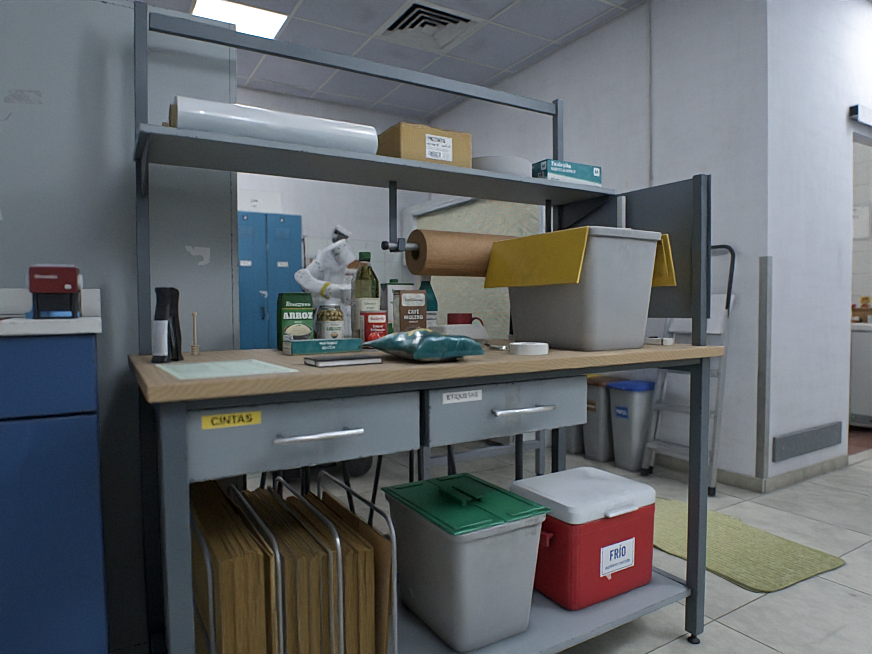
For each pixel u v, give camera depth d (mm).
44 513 1015
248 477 3428
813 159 3228
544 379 1355
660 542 2395
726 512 2779
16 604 995
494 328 3834
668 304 1780
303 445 1058
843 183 3421
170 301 1252
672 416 3539
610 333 1514
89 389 1048
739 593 1986
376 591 1285
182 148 1347
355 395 1118
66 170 1444
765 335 3023
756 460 3079
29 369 999
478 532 1341
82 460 1045
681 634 1742
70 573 1038
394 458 3855
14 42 1375
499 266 1699
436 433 1205
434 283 4484
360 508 2894
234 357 1378
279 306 1572
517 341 1733
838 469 3468
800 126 3147
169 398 900
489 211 3848
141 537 1559
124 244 1518
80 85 1452
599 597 1607
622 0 3617
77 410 1039
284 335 1567
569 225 2121
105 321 1500
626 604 1604
